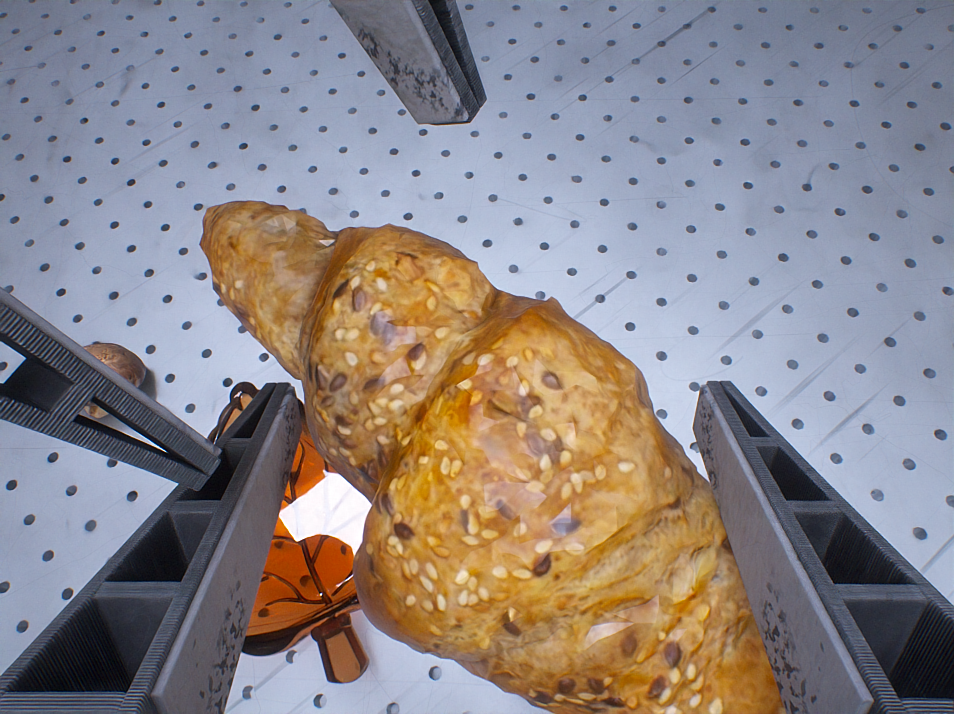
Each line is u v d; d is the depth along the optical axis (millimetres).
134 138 519
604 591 109
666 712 113
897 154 465
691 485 121
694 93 500
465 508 109
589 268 445
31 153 520
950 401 392
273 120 517
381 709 346
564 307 434
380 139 502
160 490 402
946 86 486
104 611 84
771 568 93
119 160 511
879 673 72
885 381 399
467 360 116
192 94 535
